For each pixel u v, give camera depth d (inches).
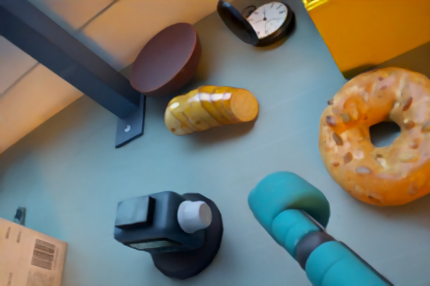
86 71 13.17
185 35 13.58
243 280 8.98
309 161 9.54
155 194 9.37
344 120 8.29
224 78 13.13
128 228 9.29
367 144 8.08
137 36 17.51
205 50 14.65
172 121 11.81
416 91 7.46
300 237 4.00
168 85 12.89
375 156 7.65
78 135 17.51
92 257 12.69
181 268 9.81
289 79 11.31
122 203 9.46
